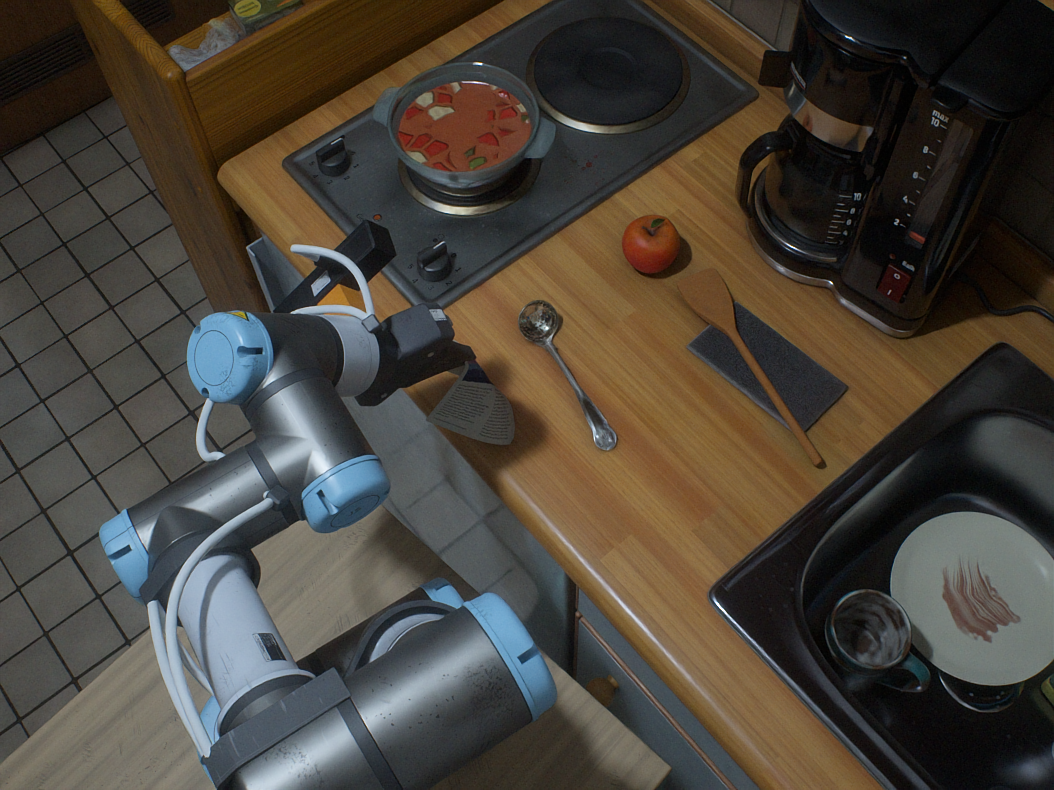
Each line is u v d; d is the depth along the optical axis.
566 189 1.259
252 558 0.702
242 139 1.302
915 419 1.107
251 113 1.283
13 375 2.165
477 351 1.158
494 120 1.238
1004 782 1.079
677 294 1.190
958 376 1.131
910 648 1.149
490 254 1.215
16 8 2.225
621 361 1.149
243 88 1.249
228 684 0.620
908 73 0.915
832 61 0.947
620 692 1.248
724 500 1.070
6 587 1.946
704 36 1.375
